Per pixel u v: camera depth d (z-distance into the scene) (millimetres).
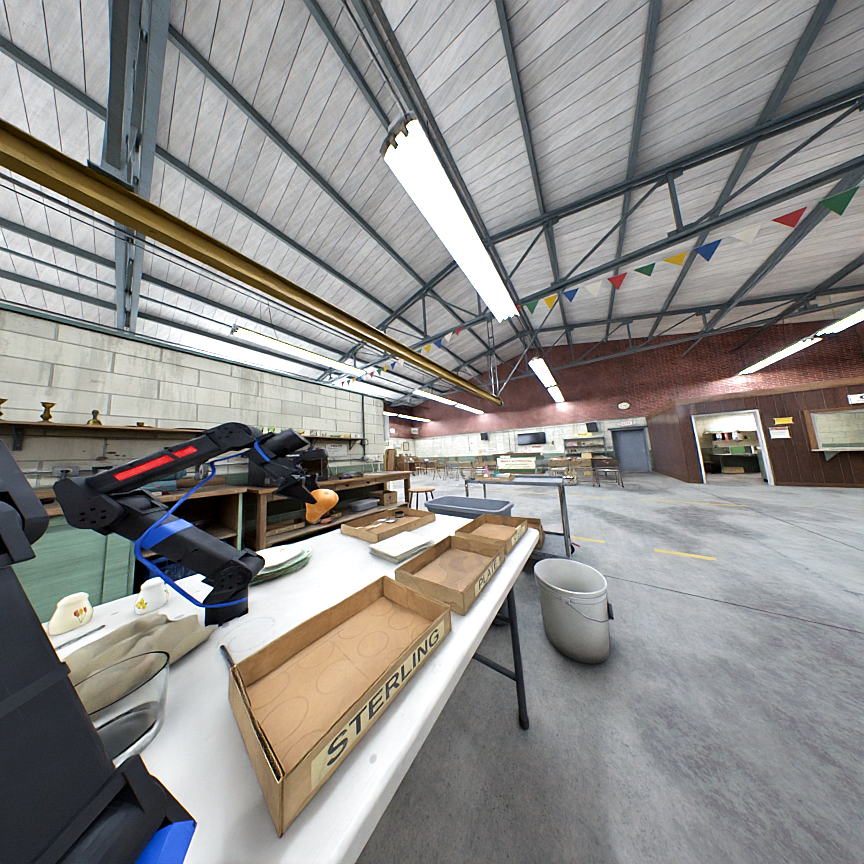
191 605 467
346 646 347
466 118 3027
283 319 5850
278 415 2344
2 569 136
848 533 1988
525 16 2242
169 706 273
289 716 255
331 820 182
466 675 845
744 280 5006
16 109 2479
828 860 445
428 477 8570
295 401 2498
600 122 2896
